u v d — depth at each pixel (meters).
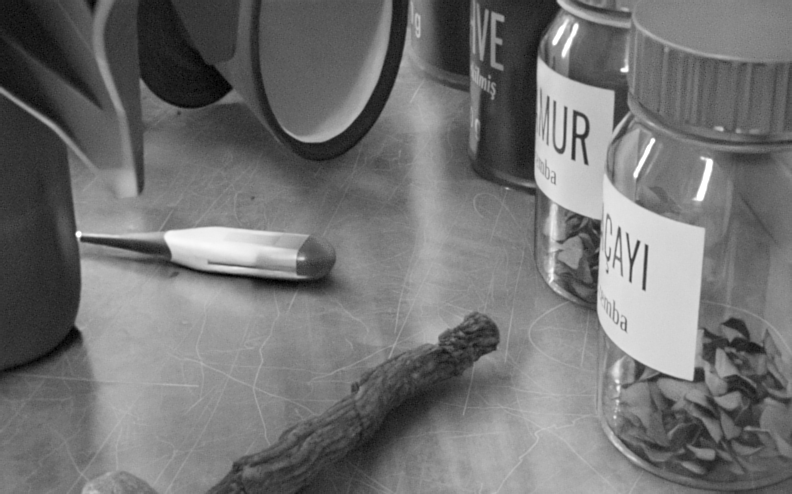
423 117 0.725
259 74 0.618
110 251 0.594
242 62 0.623
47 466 0.460
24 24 0.342
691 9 0.429
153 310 0.550
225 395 0.497
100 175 0.388
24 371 0.511
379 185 0.652
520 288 0.565
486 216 0.623
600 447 0.469
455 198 0.639
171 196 0.641
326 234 0.607
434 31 0.757
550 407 0.490
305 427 0.446
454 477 0.454
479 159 0.662
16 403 0.492
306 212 0.626
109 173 0.385
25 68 0.366
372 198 0.639
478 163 0.661
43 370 0.511
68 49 0.350
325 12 0.706
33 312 0.500
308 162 0.675
